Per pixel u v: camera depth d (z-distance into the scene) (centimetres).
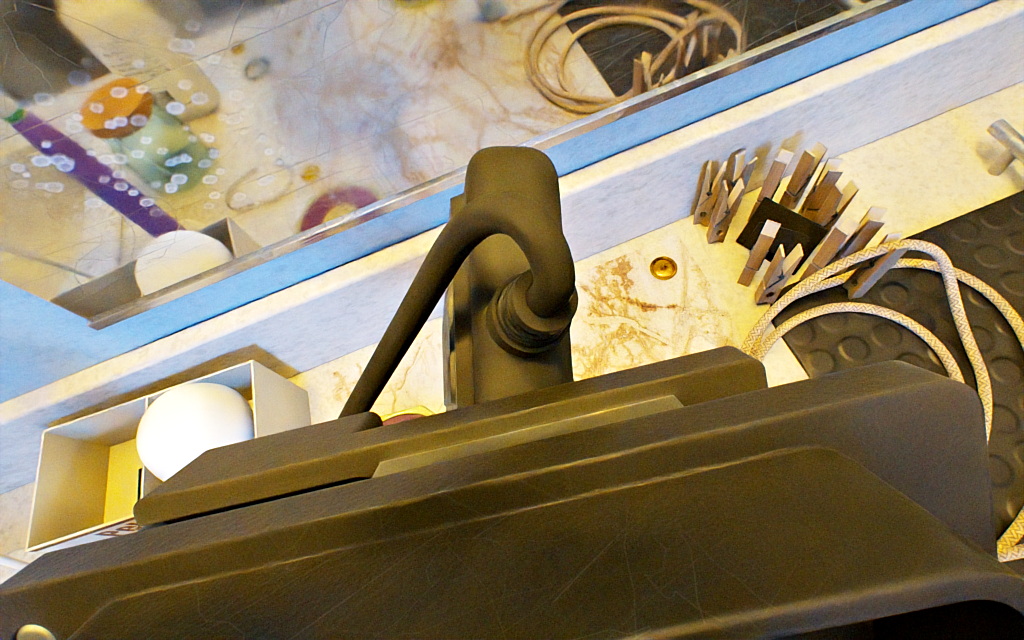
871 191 44.2
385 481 5.7
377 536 5.2
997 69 42.9
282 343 41.2
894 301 39.5
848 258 35.4
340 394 44.7
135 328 36.7
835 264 35.8
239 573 5.3
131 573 5.4
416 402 43.2
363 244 37.4
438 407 42.6
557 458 5.2
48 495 37.6
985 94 45.7
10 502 46.0
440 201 36.4
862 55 38.1
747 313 41.6
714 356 6.9
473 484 5.1
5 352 34.4
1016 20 38.2
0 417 37.8
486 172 10.3
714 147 38.7
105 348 37.4
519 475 5.1
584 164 38.3
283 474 7.0
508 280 9.1
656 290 43.7
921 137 45.6
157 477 34.9
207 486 7.0
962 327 36.8
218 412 34.6
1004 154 41.2
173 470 33.3
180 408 34.0
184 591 5.2
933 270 39.7
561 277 6.9
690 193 43.0
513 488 5.1
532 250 6.8
